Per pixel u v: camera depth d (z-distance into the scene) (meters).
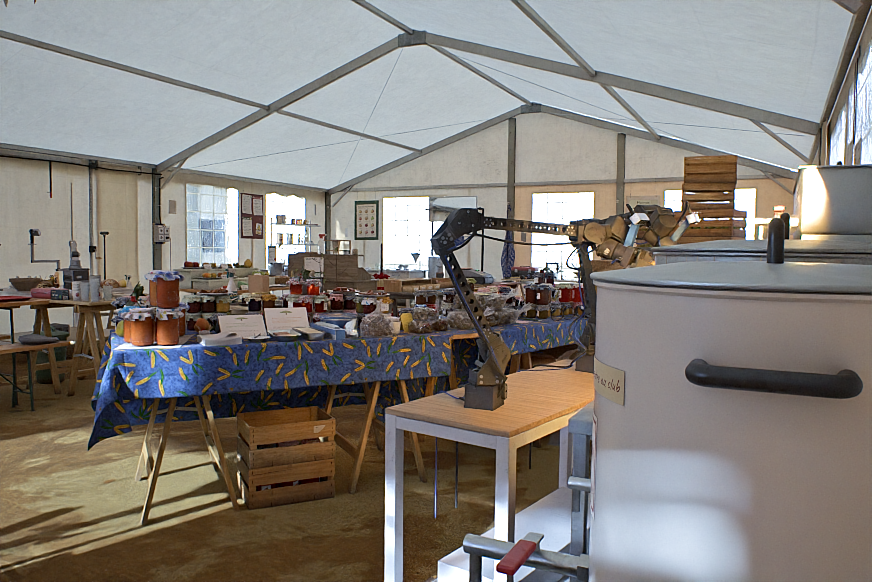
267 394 3.792
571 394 2.127
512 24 5.628
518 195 11.134
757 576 0.503
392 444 1.905
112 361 2.678
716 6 3.589
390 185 12.208
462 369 4.670
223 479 3.449
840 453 0.482
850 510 0.483
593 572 0.653
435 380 4.432
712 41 4.270
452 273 1.853
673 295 0.538
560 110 10.663
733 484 0.510
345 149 10.711
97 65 6.356
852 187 1.292
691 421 0.529
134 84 6.885
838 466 0.483
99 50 6.129
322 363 3.092
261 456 3.051
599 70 6.591
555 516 2.379
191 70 6.948
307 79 7.935
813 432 0.486
